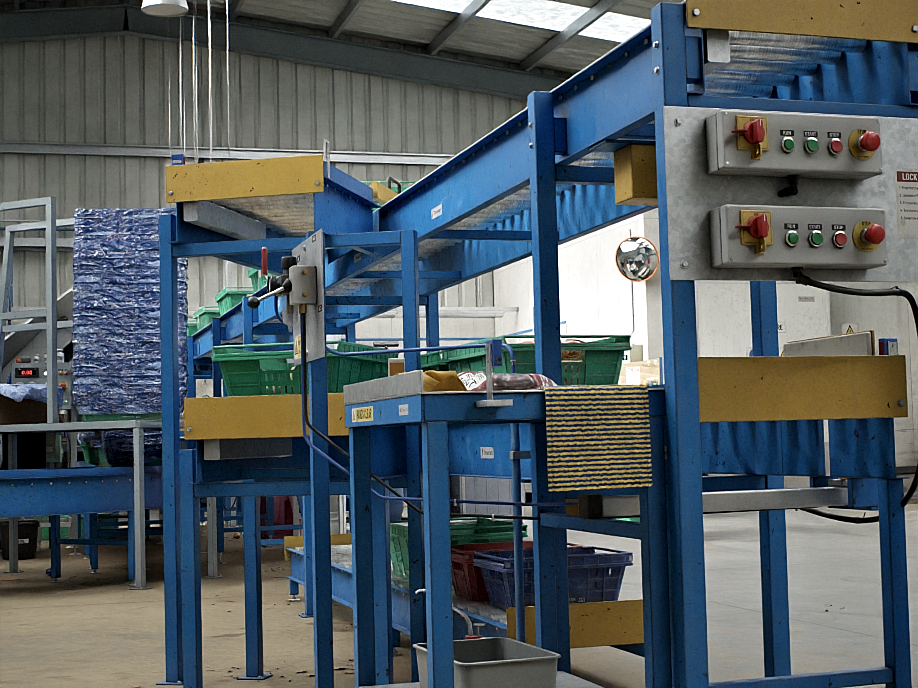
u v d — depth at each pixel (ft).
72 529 33.764
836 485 10.593
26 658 17.042
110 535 28.612
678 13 9.129
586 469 8.855
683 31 9.130
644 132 10.469
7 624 20.450
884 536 9.885
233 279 61.677
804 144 9.045
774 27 9.290
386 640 13.235
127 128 60.809
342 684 14.703
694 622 8.866
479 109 65.485
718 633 17.690
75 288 26.232
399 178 64.152
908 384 51.878
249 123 62.352
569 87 11.291
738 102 9.228
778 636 11.647
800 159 9.036
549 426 8.807
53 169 59.799
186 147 61.299
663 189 9.082
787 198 9.251
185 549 13.729
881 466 9.929
